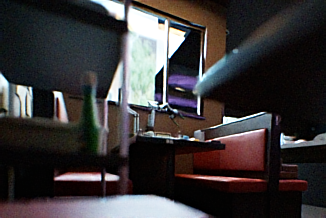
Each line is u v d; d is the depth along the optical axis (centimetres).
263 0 328.2
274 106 57.3
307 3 27.3
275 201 203.4
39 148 75.5
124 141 67.0
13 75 98.9
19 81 105.9
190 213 36.8
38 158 57.1
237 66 39.6
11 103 109.1
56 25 62.5
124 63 66.0
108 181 138.3
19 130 72.2
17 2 54.1
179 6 310.1
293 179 228.7
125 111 66.7
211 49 336.6
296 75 38.6
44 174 121.4
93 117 67.9
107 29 63.6
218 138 269.4
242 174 235.7
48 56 80.5
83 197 133.4
